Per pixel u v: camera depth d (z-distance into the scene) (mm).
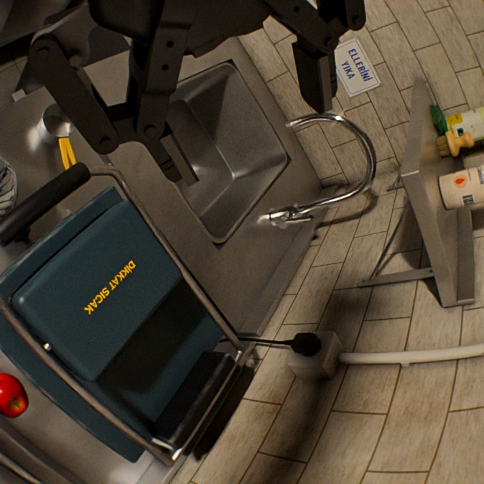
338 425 473
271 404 587
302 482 412
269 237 964
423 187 436
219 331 631
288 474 438
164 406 513
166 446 468
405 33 792
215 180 1200
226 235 844
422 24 743
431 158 542
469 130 757
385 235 826
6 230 312
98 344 372
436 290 582
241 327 817
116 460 517
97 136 128
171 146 150
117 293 404
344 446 433
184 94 1116
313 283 837
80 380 425
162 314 550
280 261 981
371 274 701
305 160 1202
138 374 494
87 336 364
